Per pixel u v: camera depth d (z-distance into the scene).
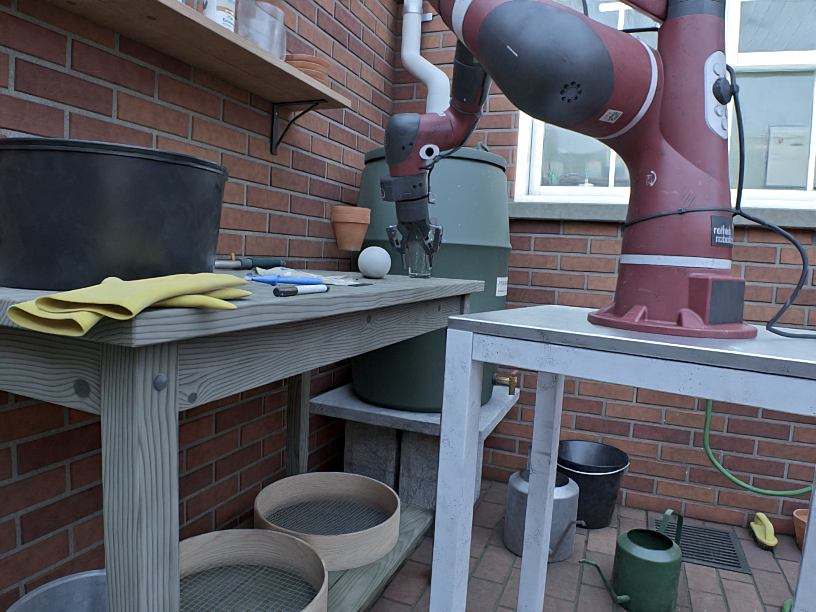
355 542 1.230
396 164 1.175
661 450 2.011
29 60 0.914
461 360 0.699
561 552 1.664
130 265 0.600
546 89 0.611
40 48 0.926
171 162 0.608
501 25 0.630
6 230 0.573
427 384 1.710
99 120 1.053
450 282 1.285
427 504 1.783
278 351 0.689
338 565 1.220
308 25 1.690
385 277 1.380
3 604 0.937
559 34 0.593
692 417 1.962
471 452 0.718
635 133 0.708
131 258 0.599
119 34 1.076
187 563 1.156
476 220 1.685
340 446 2.139
